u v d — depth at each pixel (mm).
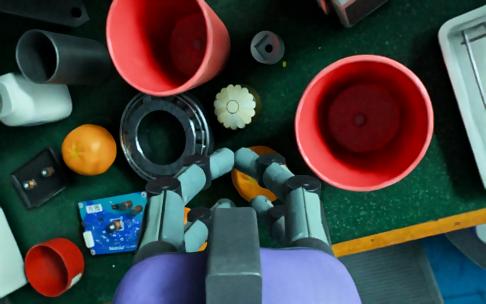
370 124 383
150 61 406
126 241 501
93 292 546
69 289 559
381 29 374
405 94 327
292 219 162
